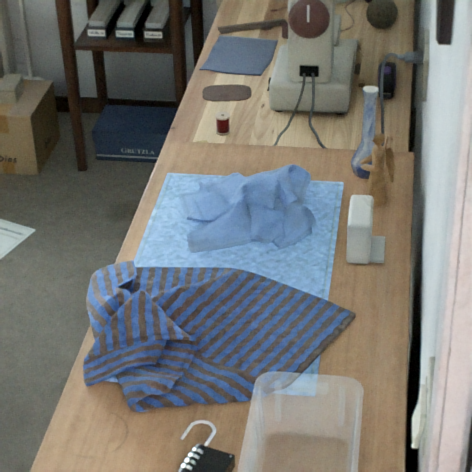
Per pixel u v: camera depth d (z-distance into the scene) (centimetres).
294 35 228.8
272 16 282.9
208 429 144.0
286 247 177.1
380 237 178.7
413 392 182.5
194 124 236.2
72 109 357.2
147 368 151.5
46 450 141.7
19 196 358.0
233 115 239.1
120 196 356.3
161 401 146.7
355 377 151.6
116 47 343.2
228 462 136.0
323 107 235.9
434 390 94.3
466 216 81.1
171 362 152.7
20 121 357.9
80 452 141.2
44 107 370.0
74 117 358.7
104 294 166.5
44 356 291.4
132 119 375.2
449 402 91.2
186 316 161.5
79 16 384.8
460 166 79.4
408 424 201.6
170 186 193.5
